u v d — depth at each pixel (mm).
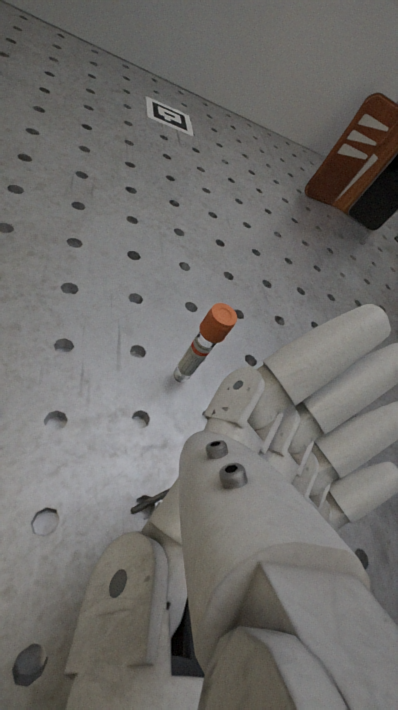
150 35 484
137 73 498
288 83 567
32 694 115
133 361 210
